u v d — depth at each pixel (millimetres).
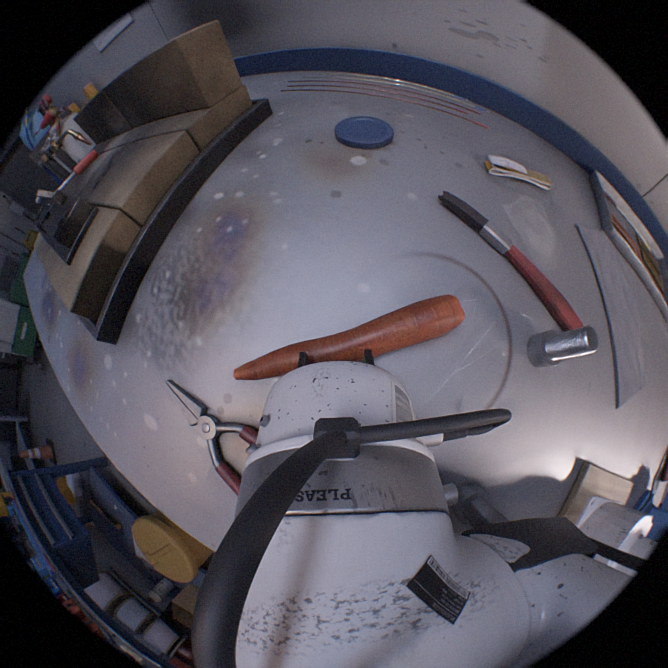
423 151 209
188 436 169
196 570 533
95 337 163
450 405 161
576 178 198
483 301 174
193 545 609
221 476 151
